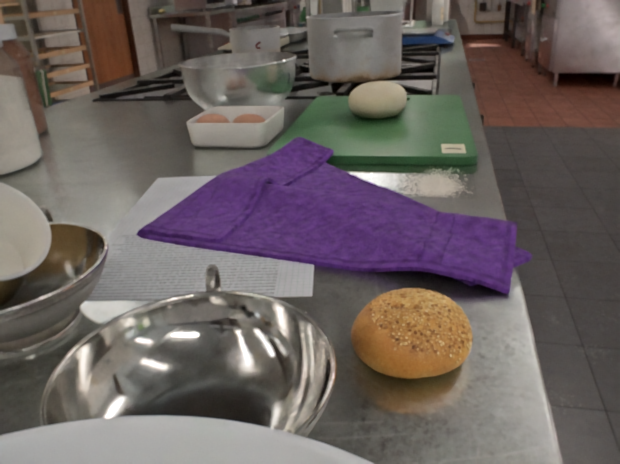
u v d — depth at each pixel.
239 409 0.285
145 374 0.302
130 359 0.301
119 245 0.513
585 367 1.633
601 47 5.355
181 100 1.180
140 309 0.309
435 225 0.477
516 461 0.261
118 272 0.464
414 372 0.309
